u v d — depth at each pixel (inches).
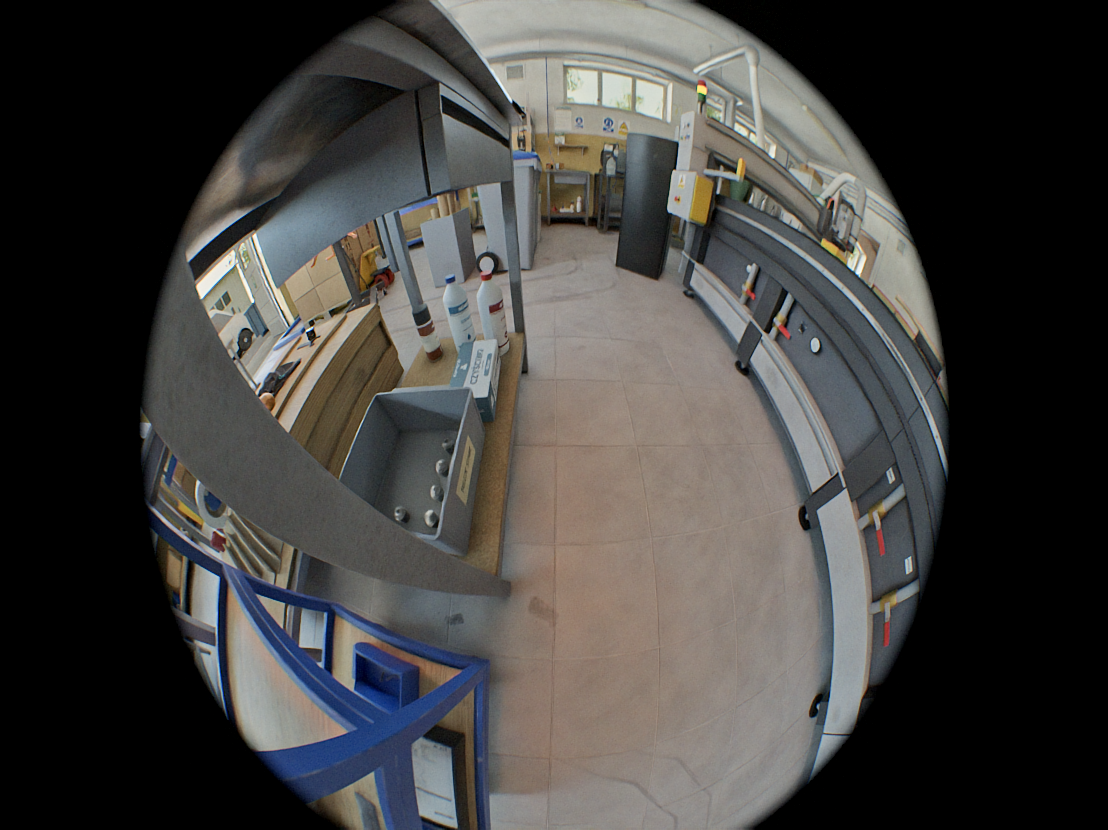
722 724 9.71
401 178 5.73
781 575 18.72
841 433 15.32
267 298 64.26
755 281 32.49
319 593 19.10
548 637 19.83
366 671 10.51
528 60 37.09
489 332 28.22
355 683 8.70
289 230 4.93
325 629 11.16
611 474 30.02
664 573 22.64
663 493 28.12
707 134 21.08
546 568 24.01
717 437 32.43
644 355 43.39
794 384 24.65
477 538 18.49
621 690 15.81
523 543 25.67
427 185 6.41
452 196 50.07
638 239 60.61
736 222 29.59
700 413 35.22
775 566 19.76
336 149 3.13
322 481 3.03
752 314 35.39
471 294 60.98
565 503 28.15
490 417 24.64
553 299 56.36
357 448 17.37
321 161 3.14
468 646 19.00
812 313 17.41
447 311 26.61
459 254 59.75
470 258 69.11
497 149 11.30
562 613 21.23
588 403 36.68
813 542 19.38
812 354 20.85
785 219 44.68
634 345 45.15
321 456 22.27
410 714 4.18
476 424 21.11
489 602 21.90
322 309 65.44
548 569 23.95
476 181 9.08
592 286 61.29
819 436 19.50
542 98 60.85
